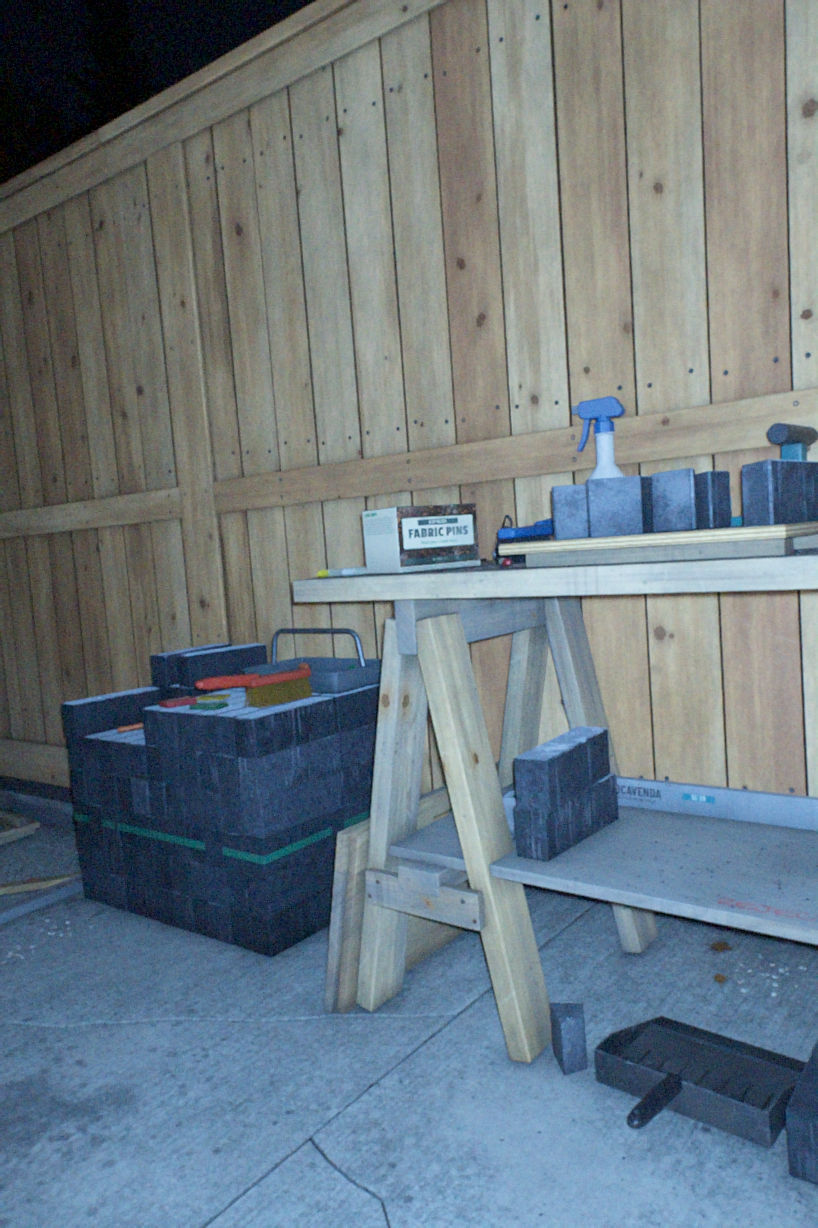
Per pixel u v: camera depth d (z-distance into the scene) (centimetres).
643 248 170.2
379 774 147.4
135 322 264.3
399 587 137.6
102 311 273.4
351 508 221.2
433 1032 147.8
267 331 232.2
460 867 140.4
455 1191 111.8
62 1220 112.8
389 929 154.0
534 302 185.1
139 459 270.3
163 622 271.7
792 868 127.9
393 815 148.6
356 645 203.0
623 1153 116.5
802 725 161.9
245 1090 135.9
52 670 312.5
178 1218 111.3
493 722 202.2
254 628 247.5
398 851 148.0
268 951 178.8
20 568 317.8
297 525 233.2
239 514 246.3
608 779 151.5
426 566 145.2
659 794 157.1
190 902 192.7
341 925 152.5
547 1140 119.8
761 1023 143.9
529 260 184.8
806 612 159.3
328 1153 120.4
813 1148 108.9
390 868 150.8
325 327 220.1
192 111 237.8
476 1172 114.8
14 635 325.2
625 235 172.1
